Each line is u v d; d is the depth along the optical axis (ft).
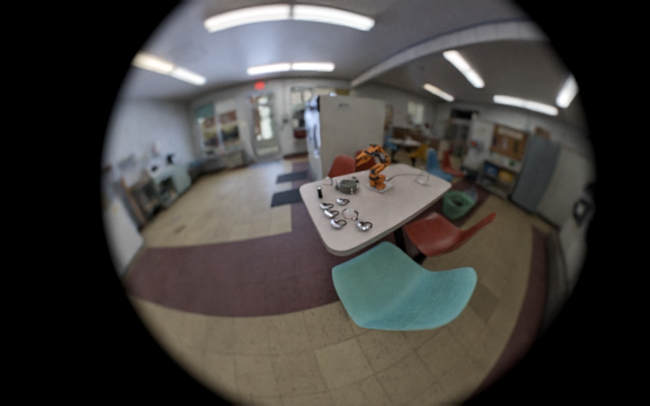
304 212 5.757
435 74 8.914
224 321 1.312
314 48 6.118
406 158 14.464
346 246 1.494
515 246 2.660
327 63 8.833
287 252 3.779
